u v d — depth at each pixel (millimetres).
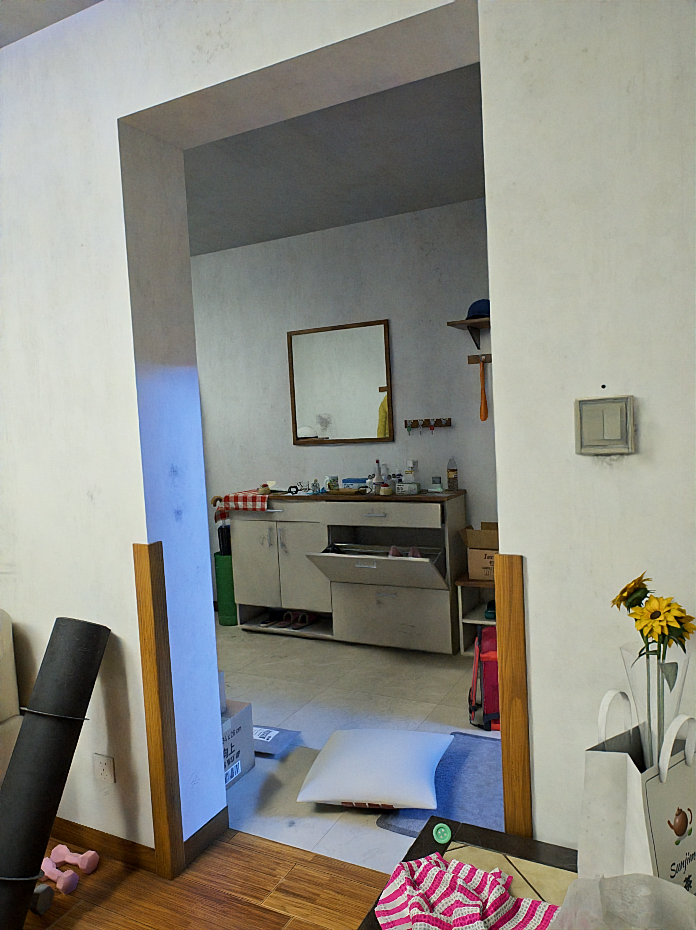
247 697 3427
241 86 1792
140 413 2000
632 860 1220
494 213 1466
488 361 3927
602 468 1406
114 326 2007
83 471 2117
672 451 1343
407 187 3641
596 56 1349
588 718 1461
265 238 4501
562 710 1485
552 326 1429
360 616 4058
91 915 1941
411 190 3694
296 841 2232
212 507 4974
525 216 1437
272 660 3940
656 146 1313
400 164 3302
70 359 2104
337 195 3711
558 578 1466
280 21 1669
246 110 1930
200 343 4903
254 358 4696
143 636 2038
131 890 2037
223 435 4874
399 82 1815
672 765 1224
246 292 4682
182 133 2060
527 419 1469
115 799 2171
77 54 1988
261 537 4347
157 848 2084
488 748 2764
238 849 2206
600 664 1440
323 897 1964
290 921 1876
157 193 2079
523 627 1499
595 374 1398
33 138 2100
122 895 2017
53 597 2230
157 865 2090
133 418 2002
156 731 2045
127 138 1973
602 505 1412
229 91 1815
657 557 1371
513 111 1431
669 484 1350
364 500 4368
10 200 2171
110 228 1983
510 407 1484
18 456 2254
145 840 2123
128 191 1973
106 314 2018
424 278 4080
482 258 3908
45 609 2254
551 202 1410
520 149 1430
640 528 1382
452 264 3993
